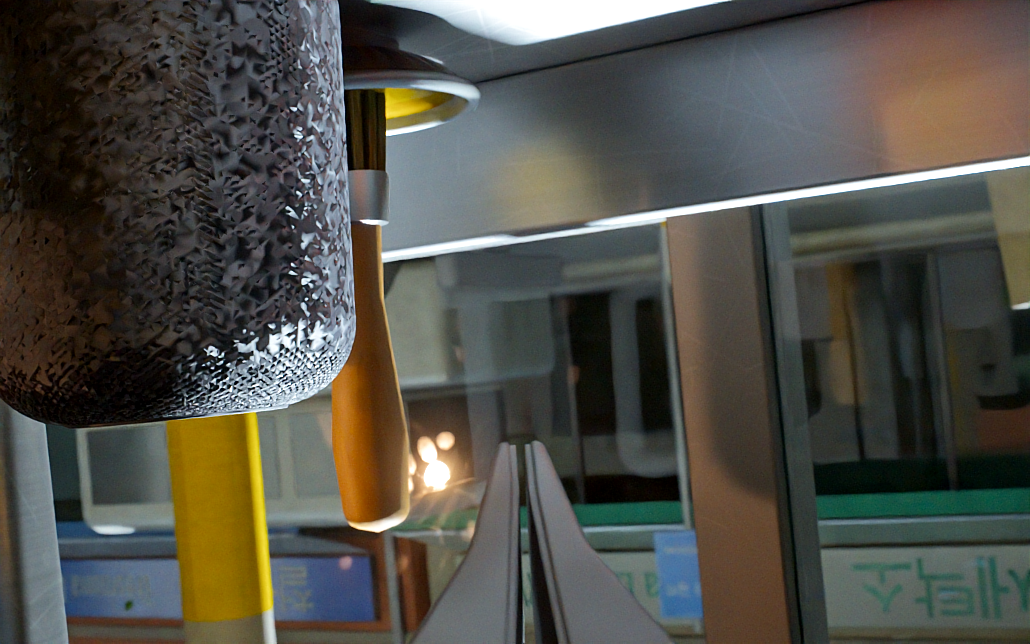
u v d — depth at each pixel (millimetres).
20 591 439
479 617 180
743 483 668
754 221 668
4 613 433
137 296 278
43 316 281
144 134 278
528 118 519
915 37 447
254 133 288
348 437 441
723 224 671
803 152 467
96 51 278
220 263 283
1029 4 430
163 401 286
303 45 301
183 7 281
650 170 494
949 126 443
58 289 279
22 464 447
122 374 280
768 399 662
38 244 281
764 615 664
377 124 451
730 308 670
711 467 676
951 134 442
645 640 175
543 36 466
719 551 675
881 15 453
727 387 672
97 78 278
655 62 493
